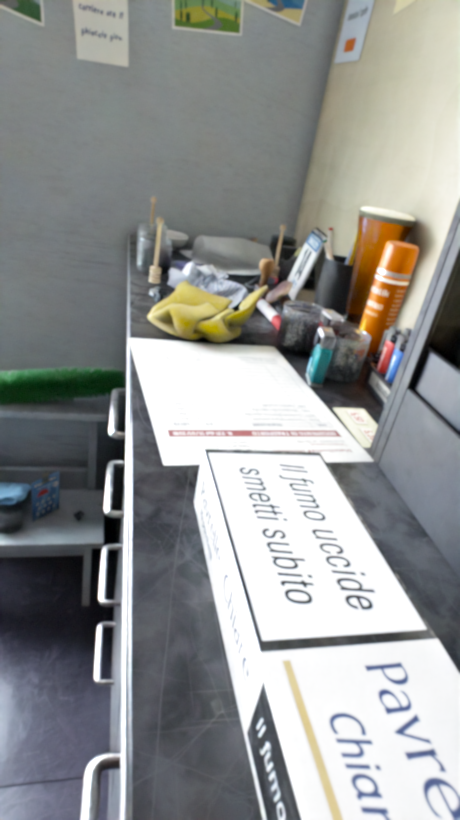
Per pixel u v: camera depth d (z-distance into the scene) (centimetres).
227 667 28.7
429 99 77.0
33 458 156.5
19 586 140.8
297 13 110.4
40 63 107.7
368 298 74.3
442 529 40.3
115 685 87.3
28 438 152.7
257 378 64.1
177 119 117.0
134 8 105.8
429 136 76.4
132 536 36.3
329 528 32.5
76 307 135.1
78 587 143.8
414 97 81.1
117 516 73.4
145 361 62.8
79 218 124.3
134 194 123.6
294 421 55.6
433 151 75.2
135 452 45.4
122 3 105.2
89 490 141.5
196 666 28.4
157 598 32.0
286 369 68.3
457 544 38.5
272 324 84.2
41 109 111.7
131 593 32.0
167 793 22.7
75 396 130.7
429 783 19.9
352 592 28.1
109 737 110.5
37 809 97.4
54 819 96.5
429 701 23.1
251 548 29.7
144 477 42.5
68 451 157.2
